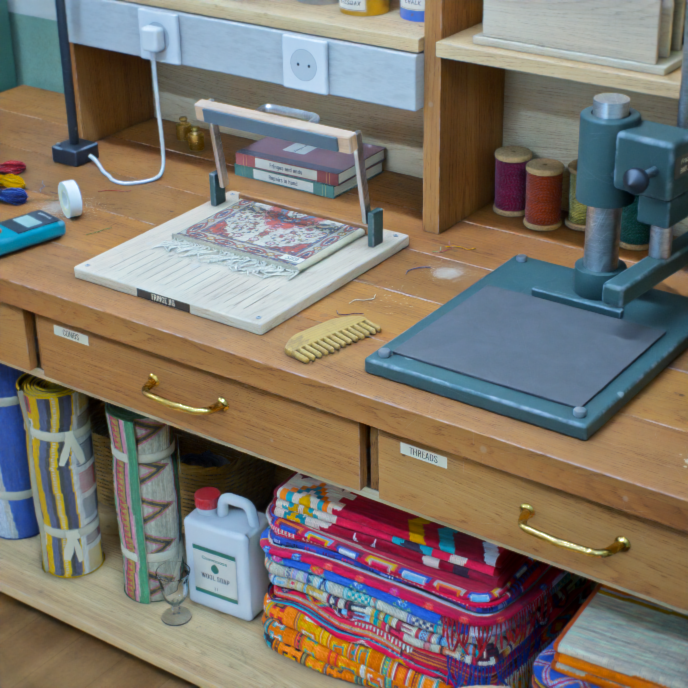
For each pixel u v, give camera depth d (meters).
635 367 1.908
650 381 1.921
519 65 2.137
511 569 2.218
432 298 2.151
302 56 2.337
